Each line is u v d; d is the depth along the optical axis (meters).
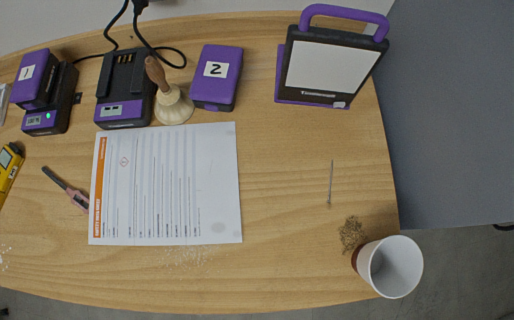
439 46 0.353
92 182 0.436
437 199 0.390
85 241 0.418
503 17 0.216
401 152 0.506
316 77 0.399
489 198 0.273
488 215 0.273
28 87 0.386
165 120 0.475
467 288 1.194
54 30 0.457
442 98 0.365
